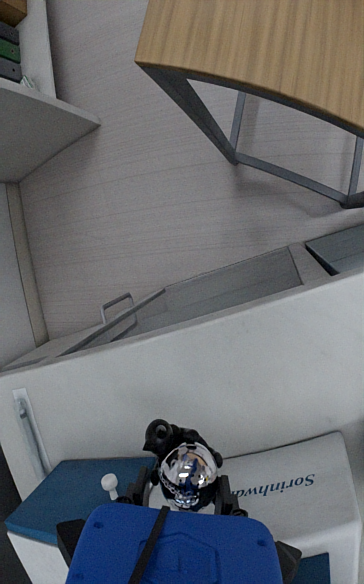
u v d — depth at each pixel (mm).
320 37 295
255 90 348
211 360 361
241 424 361
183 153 1235
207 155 1209
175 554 128
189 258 1286
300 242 1154
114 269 1387
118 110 1285
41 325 1508
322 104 309
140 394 394
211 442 375
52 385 436
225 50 330
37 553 297
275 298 343
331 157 1073
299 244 1057
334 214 1100
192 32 337
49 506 335
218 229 1238
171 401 383
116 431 413
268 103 1112
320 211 1115
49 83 1068
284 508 256
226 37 327
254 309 341
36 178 1451
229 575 115
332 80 300
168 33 345
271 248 1189
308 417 337
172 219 1284
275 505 265
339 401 324
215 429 371
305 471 290
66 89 1342
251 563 123
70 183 1397
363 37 277
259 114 1129
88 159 1355
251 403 355
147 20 349
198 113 579
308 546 211
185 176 1245
